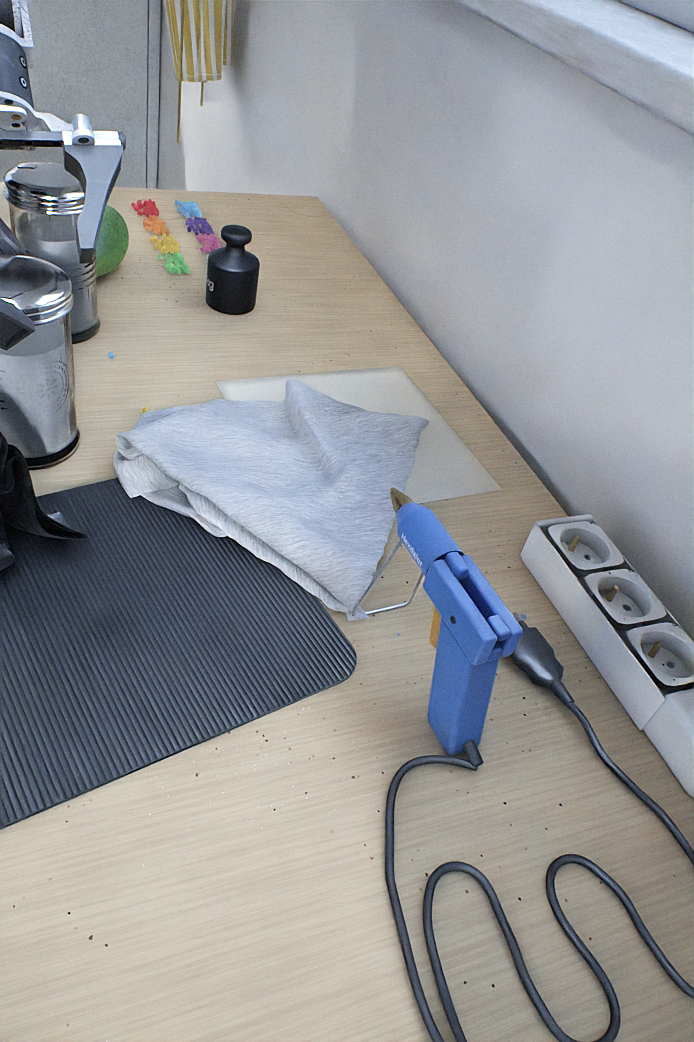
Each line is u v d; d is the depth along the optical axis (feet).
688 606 1.933
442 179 2.769
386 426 2.326
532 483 2.315
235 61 4.820
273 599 1.794
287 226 3.376
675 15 2.229
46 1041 1.122
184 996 1.193
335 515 1.986
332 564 1.798
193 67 4.798
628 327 2.018
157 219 3.173
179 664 1.620
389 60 3.029
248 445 2.085
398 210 3.094
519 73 2.312
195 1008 1.183
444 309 2.852
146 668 1.599
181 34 4.521
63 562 1.766
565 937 1.357
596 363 2.143
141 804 1.400
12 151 6.823
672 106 1.734
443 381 2.655
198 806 1.415
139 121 6.998
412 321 2.935
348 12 3.311
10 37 1.832
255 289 2.728
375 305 2.978
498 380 2.584
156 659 1.619
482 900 1.380
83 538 1.733
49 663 1.568
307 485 2.007
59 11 6.261
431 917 1.329
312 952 1.269
